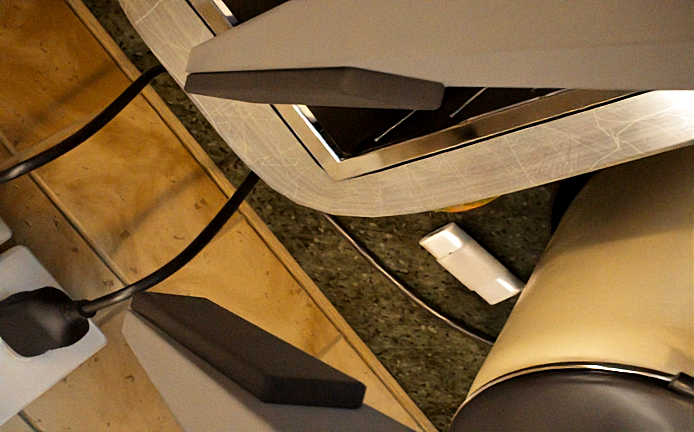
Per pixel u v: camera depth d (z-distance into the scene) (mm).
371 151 394
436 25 55
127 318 97
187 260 518
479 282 640
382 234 665
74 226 602
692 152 495
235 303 663
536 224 618
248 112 406
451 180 388
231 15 388
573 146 362
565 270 452
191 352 82
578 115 355
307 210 677
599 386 377
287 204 680
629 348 388
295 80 74
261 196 685
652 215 458
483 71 59
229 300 660
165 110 672
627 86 55
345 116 412
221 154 678
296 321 692
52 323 512
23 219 581
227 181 686
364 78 68
